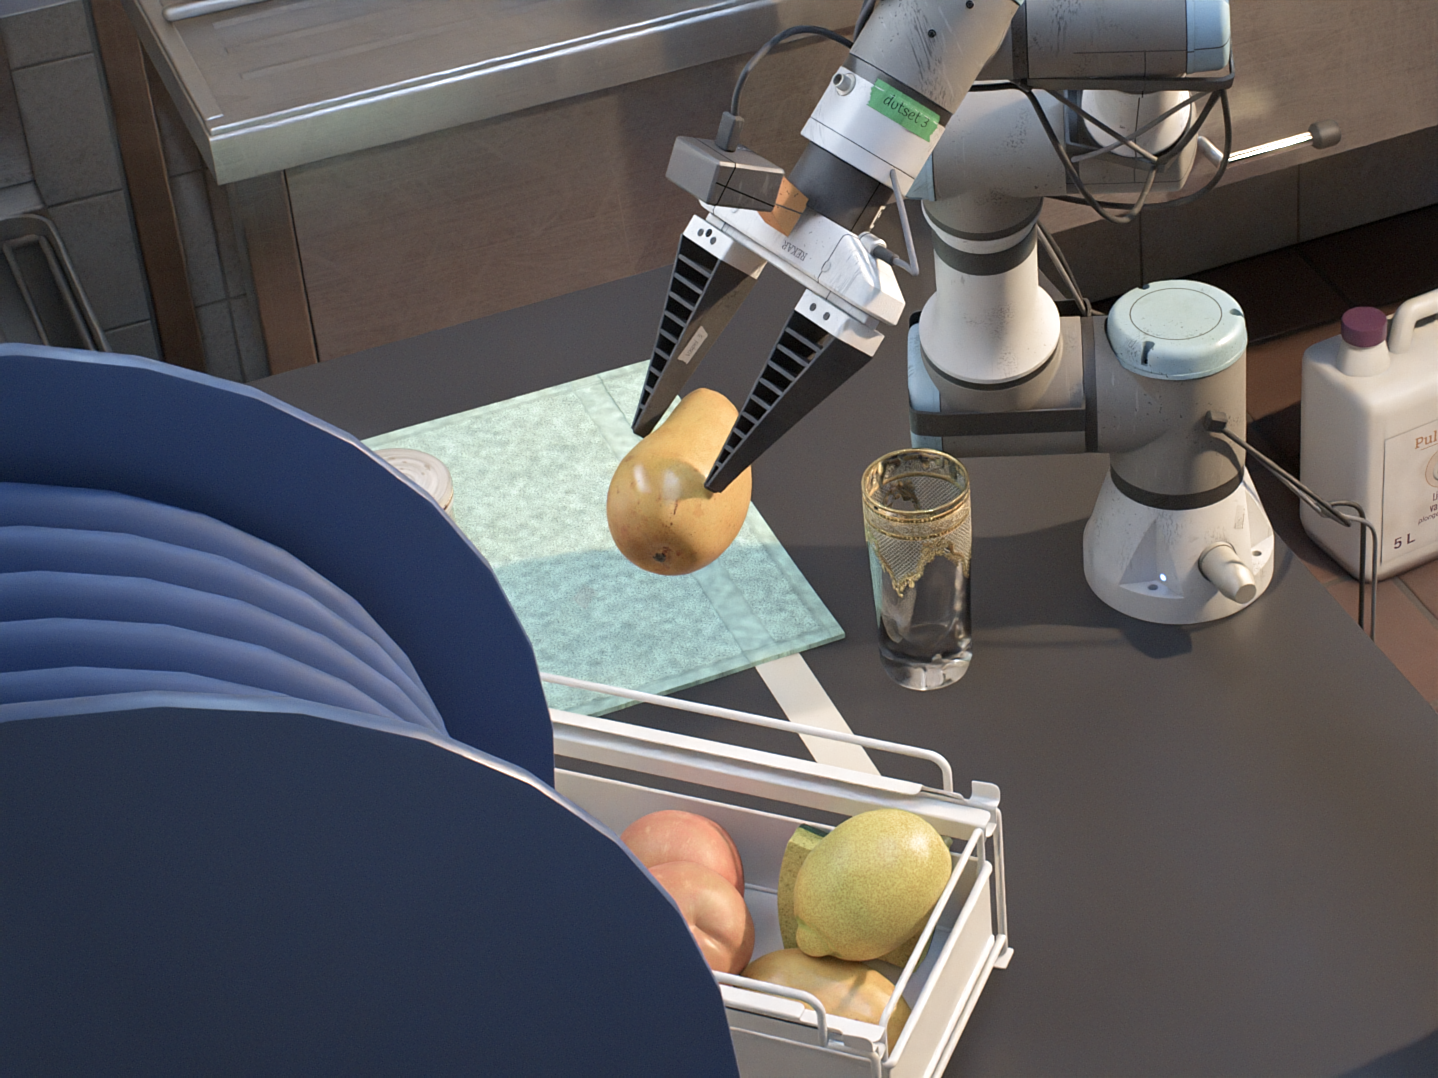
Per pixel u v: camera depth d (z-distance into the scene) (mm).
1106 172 2056
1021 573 2352
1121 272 3950
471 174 2723
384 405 2548
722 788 2027
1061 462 2455
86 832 834
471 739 1085
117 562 948
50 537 940
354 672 975
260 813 853
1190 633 2292
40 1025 858
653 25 2696
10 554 934
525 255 2782
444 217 2733
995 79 1875
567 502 2434
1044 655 2280
